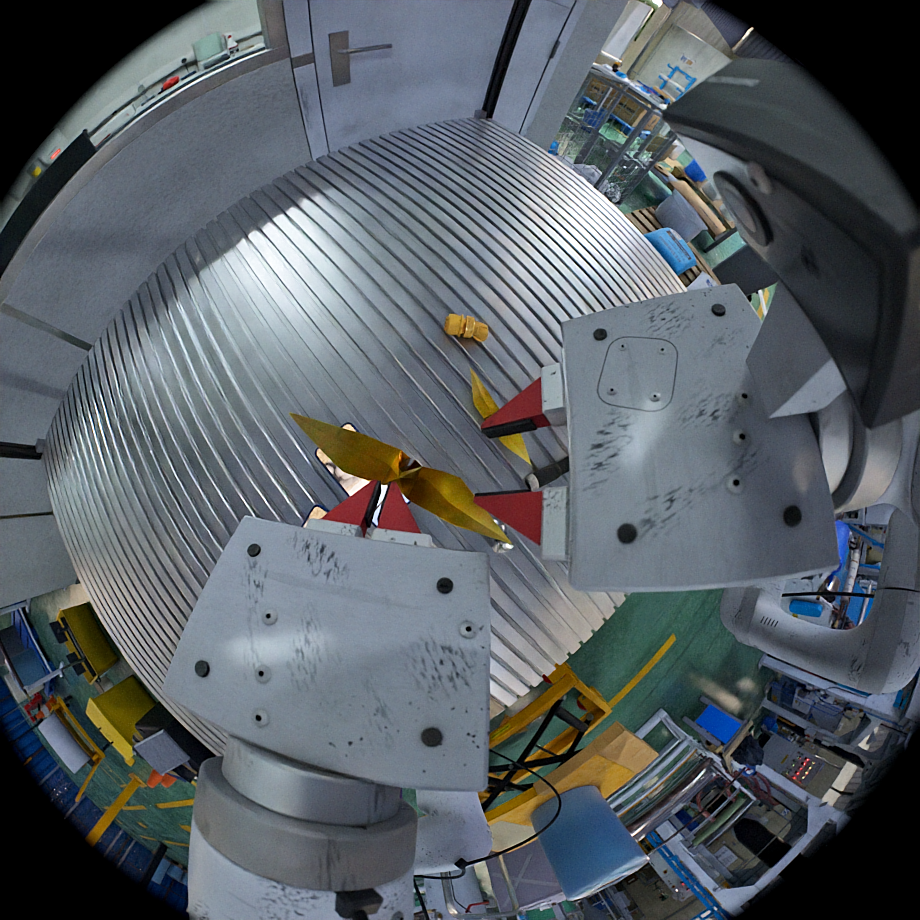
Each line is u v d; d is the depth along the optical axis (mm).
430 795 196
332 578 95
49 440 240
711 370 71
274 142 332
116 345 302
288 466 379
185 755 500
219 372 357
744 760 682
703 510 62
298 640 75
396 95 365
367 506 146
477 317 439
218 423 361
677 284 528
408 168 422
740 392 62
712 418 67
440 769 52
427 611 91
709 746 1217
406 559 106
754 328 62
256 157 341
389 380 404
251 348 368
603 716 1045
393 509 147
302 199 383
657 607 1357
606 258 487
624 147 728
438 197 430
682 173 1660
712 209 1888
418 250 418
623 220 515
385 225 411
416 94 384
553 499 109
